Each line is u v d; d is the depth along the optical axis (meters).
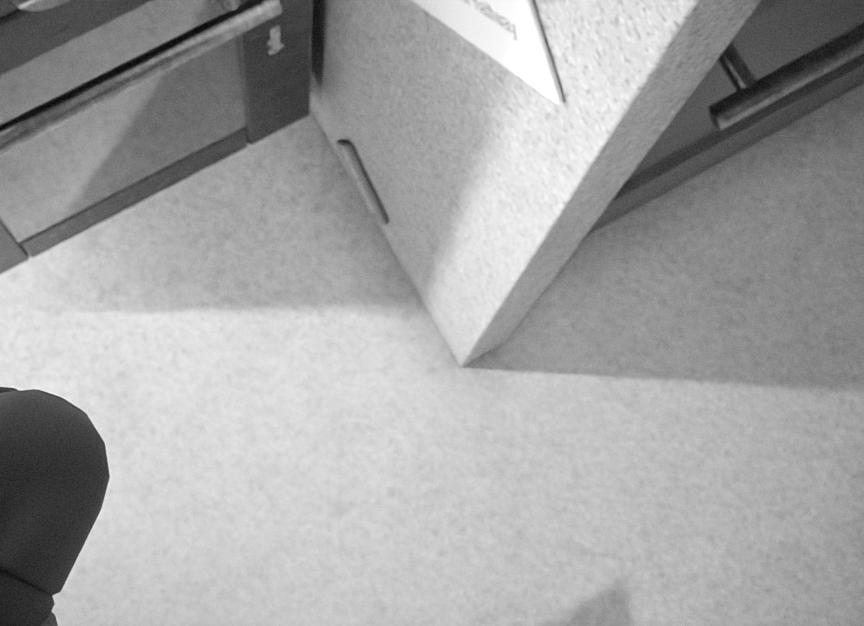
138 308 1.105
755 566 1.103
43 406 0.208
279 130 1.136
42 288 1.102
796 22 0.840
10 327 1.096
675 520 1.104
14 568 0.201
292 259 1.119
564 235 0.758
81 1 0.706
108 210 1.013
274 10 0.718
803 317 1.138
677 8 0.463
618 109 0.552
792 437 1.121
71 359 1.095
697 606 1.094
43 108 0.700
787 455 1.119
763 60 0.895
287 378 1.103
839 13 0.885
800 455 1.119
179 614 1.068
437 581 1.085
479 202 0.809
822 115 1.168
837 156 1.163
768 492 1.113
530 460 1.105
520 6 0.582
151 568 1.073
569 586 1.091
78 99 0.701
